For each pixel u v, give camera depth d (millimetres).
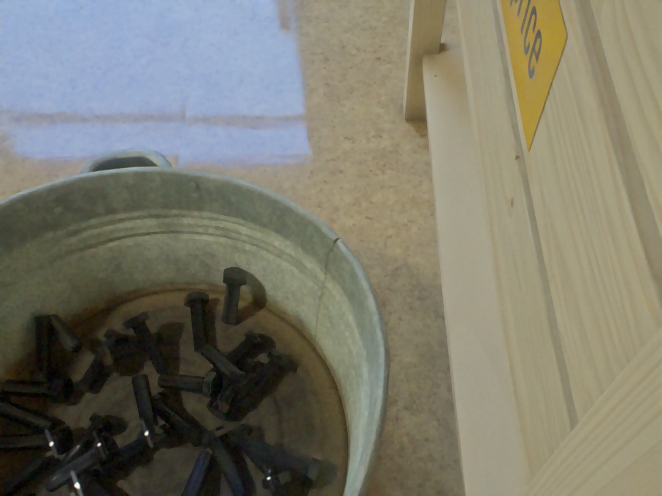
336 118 1122
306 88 1163
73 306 894
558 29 307
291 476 793
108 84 1179
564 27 298
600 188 256
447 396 848
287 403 842
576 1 292
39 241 806
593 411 239
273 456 770
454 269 790
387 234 988
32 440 805
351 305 734
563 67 301
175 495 786
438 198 850
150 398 805
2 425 840
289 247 802
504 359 726
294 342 888
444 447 813
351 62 1196
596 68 270
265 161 1074
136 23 1267
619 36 240
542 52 332
